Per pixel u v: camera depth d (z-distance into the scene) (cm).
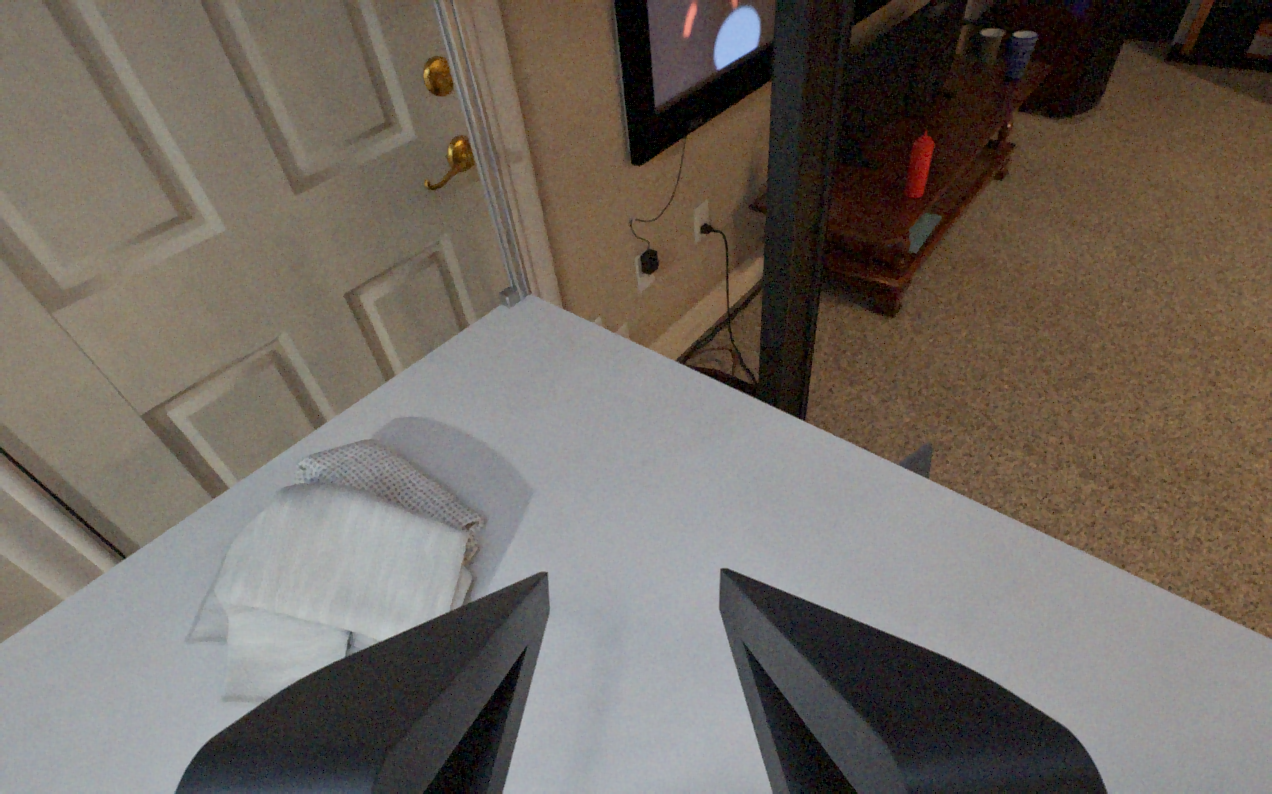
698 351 214.9
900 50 203.1
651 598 53.9
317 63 96.9
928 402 188.6
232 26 87.9
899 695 7.6
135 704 51.9
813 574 54.0
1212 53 335.1
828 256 222.8
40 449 88.1
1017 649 48.1
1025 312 212.4
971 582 52.1
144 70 81.5
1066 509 159.1
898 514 57.3
